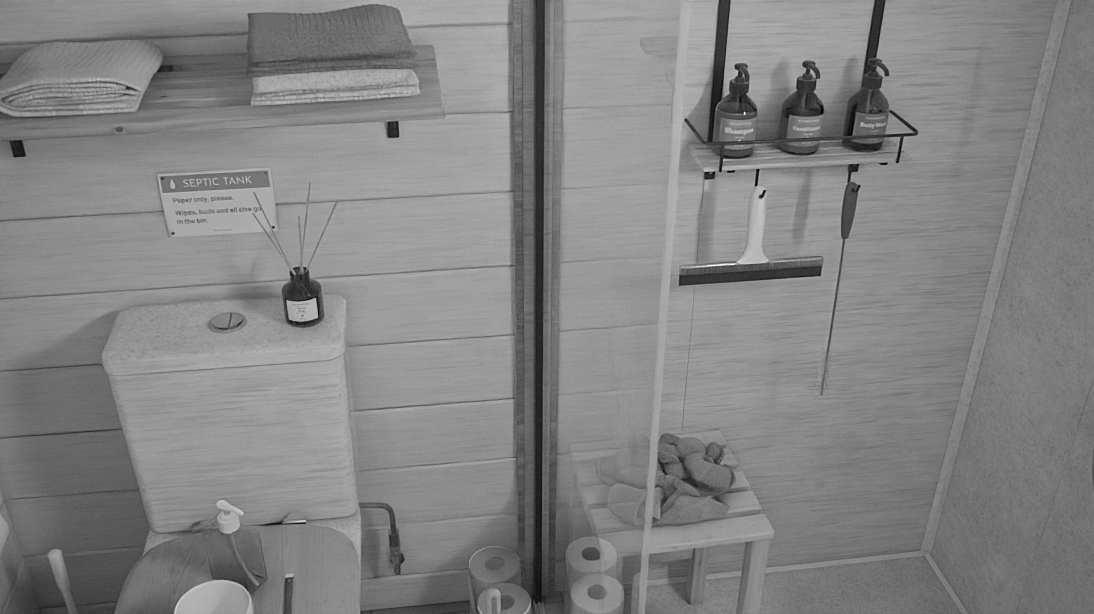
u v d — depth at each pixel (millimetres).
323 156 1675
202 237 1716
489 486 2067
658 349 971
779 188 1814
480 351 1904
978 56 1741
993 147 1834
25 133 1290
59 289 1726
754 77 1704
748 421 2068
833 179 1820
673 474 1853
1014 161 1854
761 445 2105
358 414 1936
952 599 2211
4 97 1324
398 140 1680
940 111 1783
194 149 1639
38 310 1739
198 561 1668
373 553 2113
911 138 1802
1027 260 1876
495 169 1730
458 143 1697
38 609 2046
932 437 2162
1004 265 1948
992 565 2059
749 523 1780
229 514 1567
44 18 1508
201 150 1641
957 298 1990
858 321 1983
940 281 1964
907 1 1675
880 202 1857
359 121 1345
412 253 1786
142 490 1739
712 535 1754
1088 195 1692
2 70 1492
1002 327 1972
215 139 1635
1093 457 1615
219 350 1624
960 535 2178
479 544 2142
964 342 2046
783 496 2185
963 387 2102
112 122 1304
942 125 1797
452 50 1619
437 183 1728
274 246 1743
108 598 2075
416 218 1754
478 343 1895
